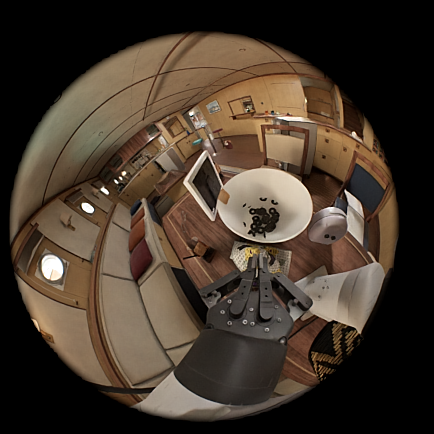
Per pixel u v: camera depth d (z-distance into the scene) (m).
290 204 0.221
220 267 0.299
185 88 0.748
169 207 2.069
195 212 0.479
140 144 2.173
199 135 4.119
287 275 0.191
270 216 0.292
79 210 0.821
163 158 2.268
